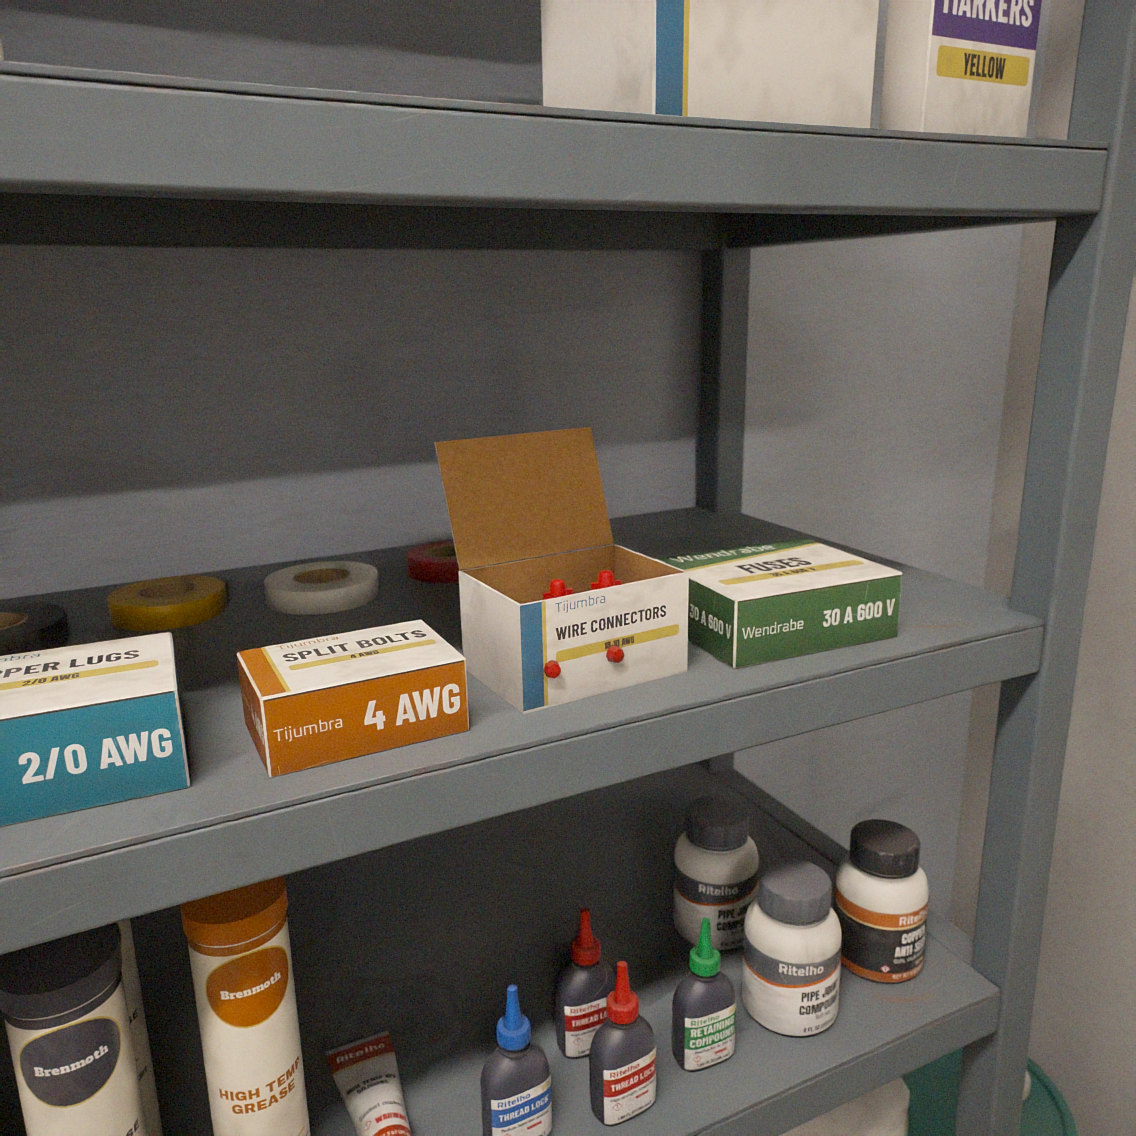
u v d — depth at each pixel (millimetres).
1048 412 675
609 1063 647
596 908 895
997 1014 792
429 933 865
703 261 1016
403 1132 630
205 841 454
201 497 859
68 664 498
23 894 423
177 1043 747
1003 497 1310
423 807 503
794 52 524
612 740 548
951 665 665
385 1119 638
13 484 792
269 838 468
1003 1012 792
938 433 1250
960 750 1426
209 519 866
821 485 1182
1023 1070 823
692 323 1044
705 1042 700
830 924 729
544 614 549
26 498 798
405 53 847
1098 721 1231
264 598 782
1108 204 619
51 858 425
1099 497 686
